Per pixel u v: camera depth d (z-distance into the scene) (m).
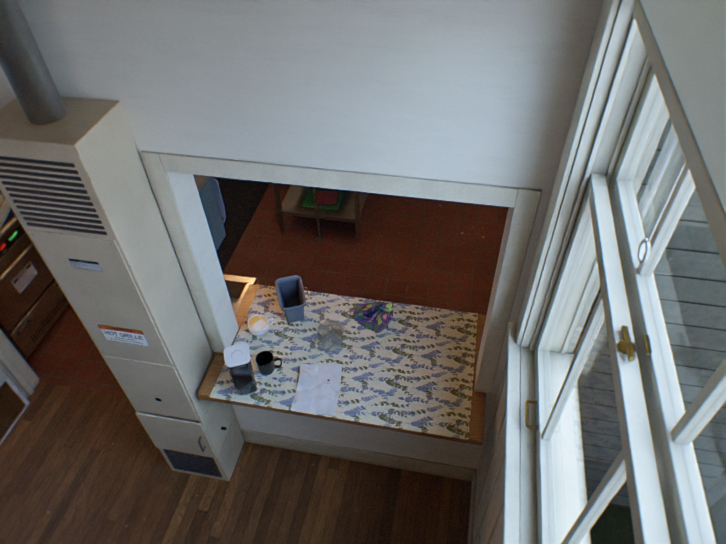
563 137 1.545
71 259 1.936
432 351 2.637
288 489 3.096
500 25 1.366
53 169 1.639
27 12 1.586
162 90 1.686
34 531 2.960
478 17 1.363
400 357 2.616
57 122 1.654
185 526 2.964
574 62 1.396
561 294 1.624
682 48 0.804
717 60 0.682
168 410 2.632
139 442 3.312
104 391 3.567
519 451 1.641
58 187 1.694
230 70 1.594
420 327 2.741
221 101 1.673
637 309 1.062
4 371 3.328
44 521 2.996
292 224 4.699
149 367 2.374
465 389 2.487
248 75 1.594
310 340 2.696
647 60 1.156
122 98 1.734
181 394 2.493
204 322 2.496
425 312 2.808
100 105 1.722
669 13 0.880
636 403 0.922
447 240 4.524
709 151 0.672
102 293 2.048
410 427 2.360
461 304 4.035
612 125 1.285
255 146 1.768
